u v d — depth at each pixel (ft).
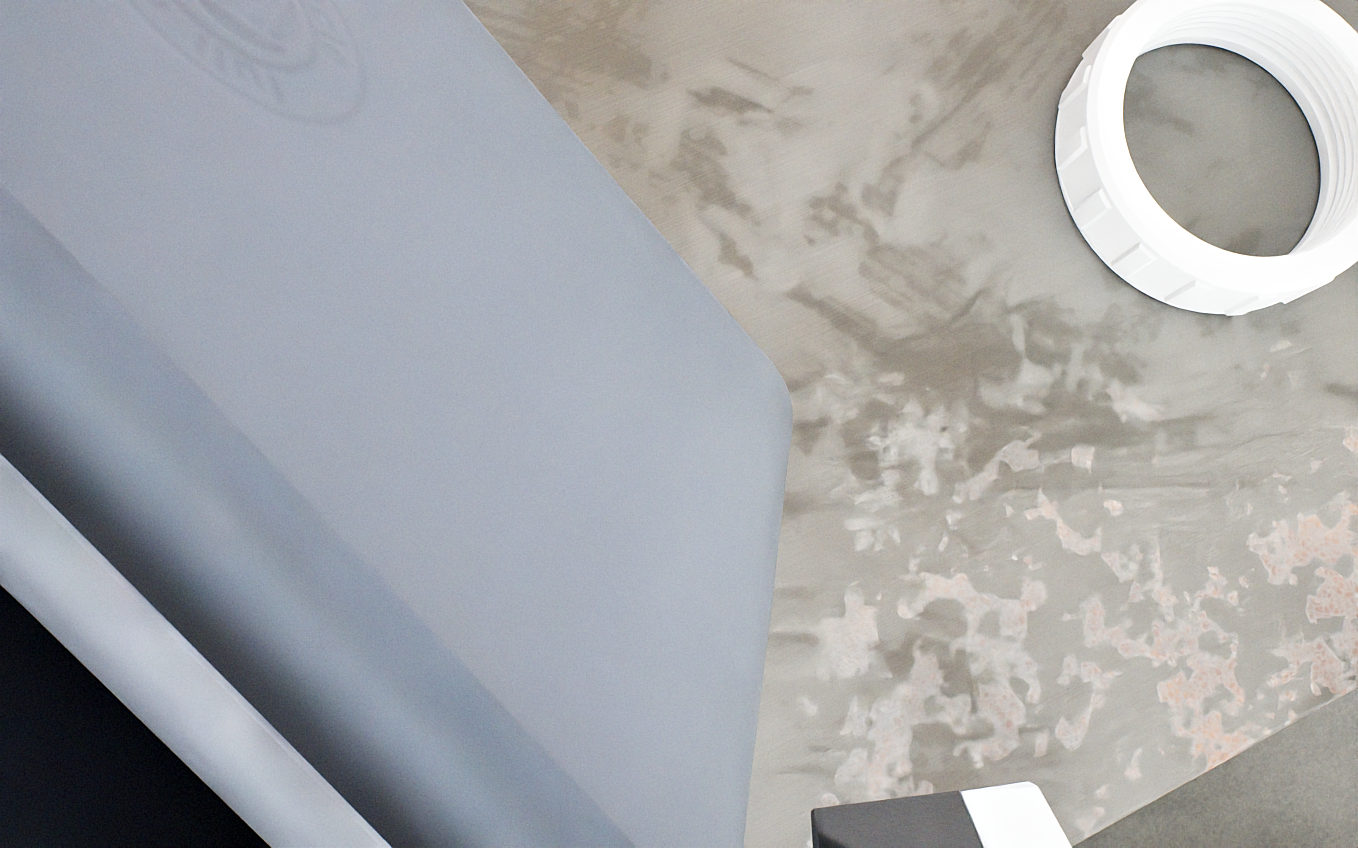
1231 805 3.988
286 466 0.313
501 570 0.360
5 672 0.574
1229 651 1.169
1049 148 1.231
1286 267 1.150
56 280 0.226
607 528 0.417
